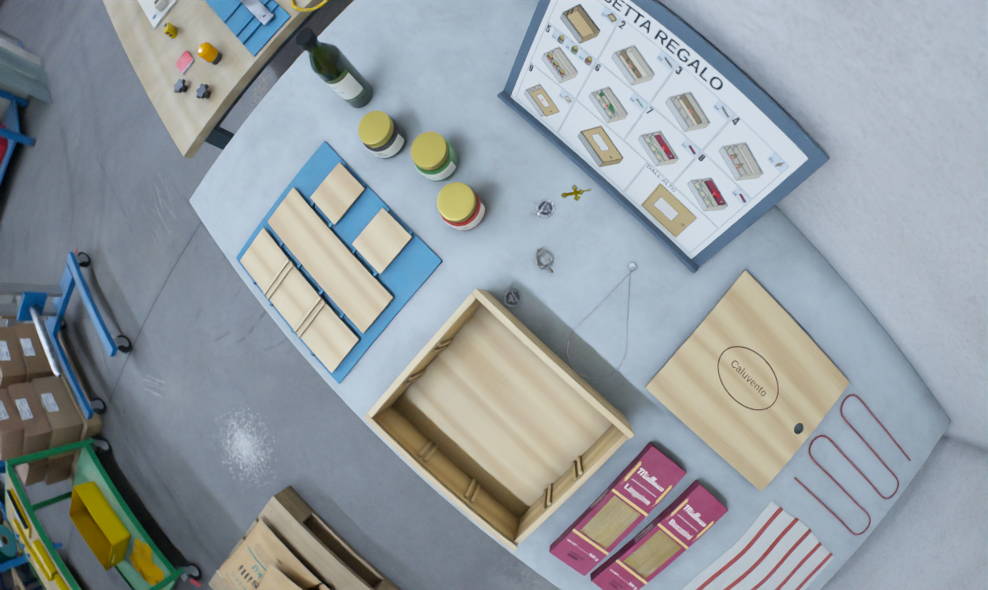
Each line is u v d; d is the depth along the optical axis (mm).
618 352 843
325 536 1623
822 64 473
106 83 1766
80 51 1787
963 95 326
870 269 734
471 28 877
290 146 865
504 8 879
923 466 917
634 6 597
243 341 1688
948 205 454
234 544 1635
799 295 848
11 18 1865
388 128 778
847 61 435
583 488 830
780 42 501
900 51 359
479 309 840
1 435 896
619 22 628
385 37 877
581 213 856
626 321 846
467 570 1640
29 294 1238
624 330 845
